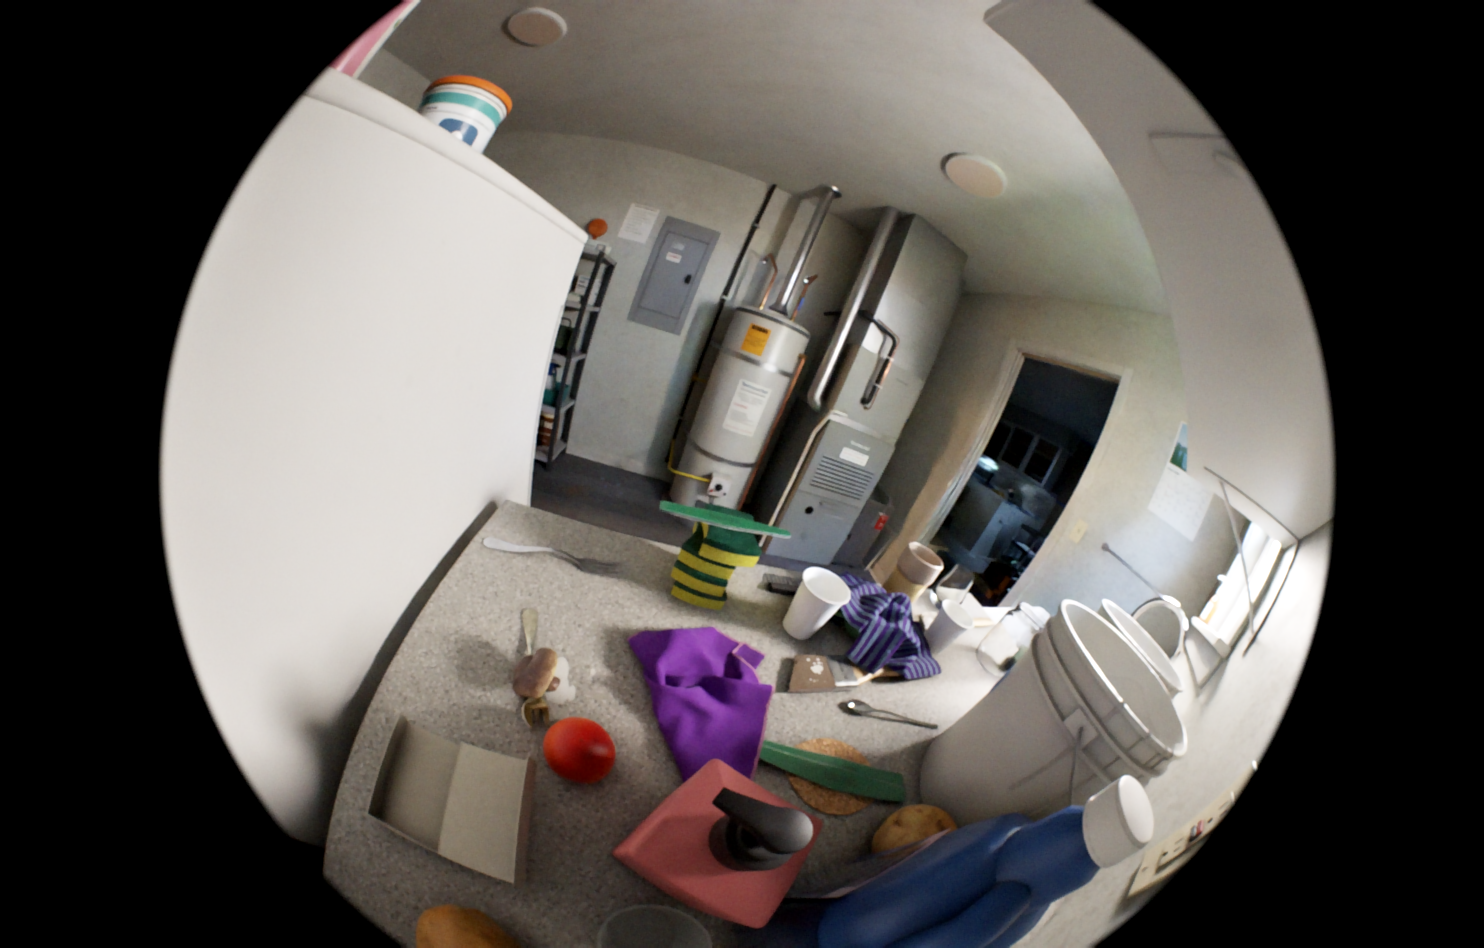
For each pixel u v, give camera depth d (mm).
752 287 2166
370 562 156
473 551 315
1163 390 683
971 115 521
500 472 440
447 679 176
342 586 117
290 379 54
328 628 91
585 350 2112
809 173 1500
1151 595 626
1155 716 96
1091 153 302
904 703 352
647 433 2519
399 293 129
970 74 331
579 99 918
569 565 379
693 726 251
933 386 2420
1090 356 1110
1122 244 543
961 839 75
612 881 96
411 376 181
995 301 1849
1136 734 67
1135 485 829
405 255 116
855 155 1144
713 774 128
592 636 304
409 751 99
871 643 393
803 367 2485
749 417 1999
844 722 307
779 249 2062
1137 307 761
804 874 133
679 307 2147
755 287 2169
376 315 115
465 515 345
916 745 287
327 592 98
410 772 86
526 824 96
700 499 2199
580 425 2395
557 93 819
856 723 308
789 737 274
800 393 2454
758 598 469
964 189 974
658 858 76
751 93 851
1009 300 1718
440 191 111
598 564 401
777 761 236
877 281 1761
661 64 668
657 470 2652
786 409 2614
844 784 222
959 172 875
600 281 1895
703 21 389
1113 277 760
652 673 279
